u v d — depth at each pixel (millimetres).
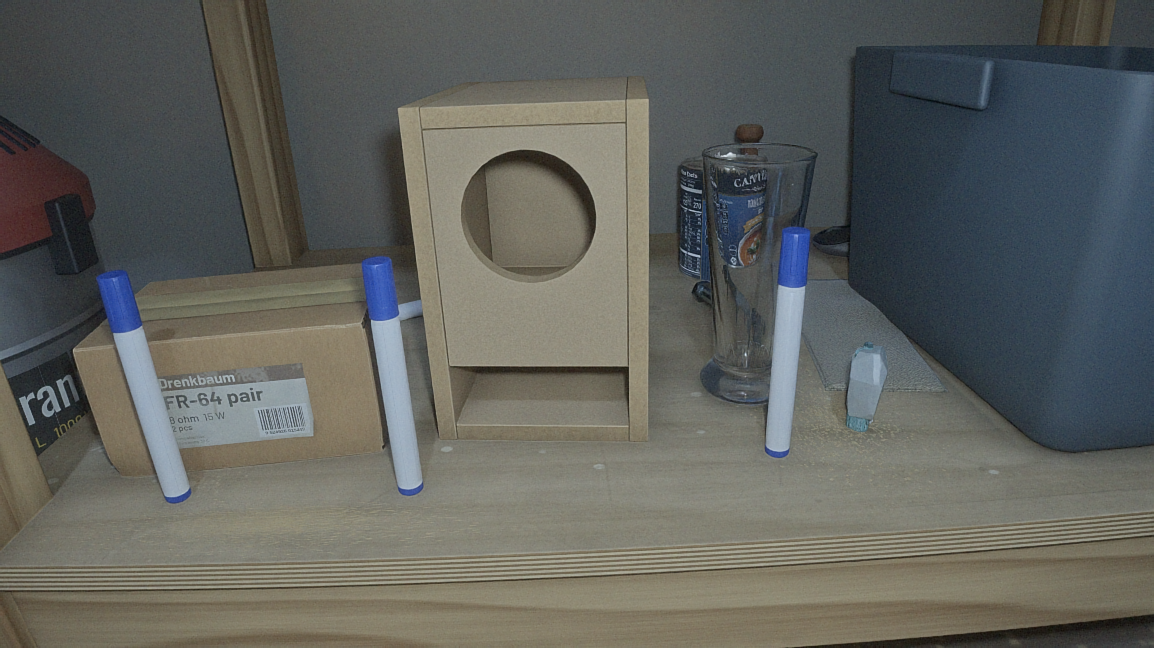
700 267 709
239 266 920
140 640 387
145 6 794
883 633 396
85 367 400
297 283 484
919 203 526
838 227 774
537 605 381
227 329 414
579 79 515
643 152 378
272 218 803
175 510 400
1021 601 391
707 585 378
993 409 465
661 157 878
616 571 365
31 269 524
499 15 810
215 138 855
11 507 380
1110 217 348
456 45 822
